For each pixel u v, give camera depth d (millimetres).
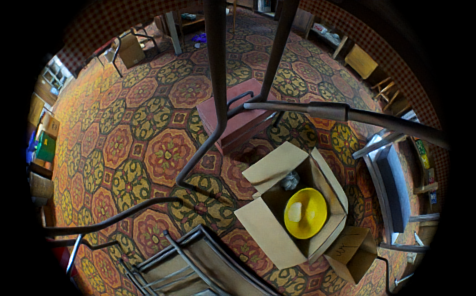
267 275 478
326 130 799
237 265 468
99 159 611
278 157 553
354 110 105
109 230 461
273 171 507
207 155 687
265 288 417
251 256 520
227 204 610
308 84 950
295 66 1029
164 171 640
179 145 696
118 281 320
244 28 1303
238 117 521
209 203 605
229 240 547
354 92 1031
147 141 690
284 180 612
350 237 462
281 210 604
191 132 727
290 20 137
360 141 802
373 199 635
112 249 415
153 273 411
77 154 589
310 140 760
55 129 563
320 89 948
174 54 1013
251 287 438
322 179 503
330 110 129
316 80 989
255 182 494
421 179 564
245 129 561
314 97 900
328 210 549
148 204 366
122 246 444
